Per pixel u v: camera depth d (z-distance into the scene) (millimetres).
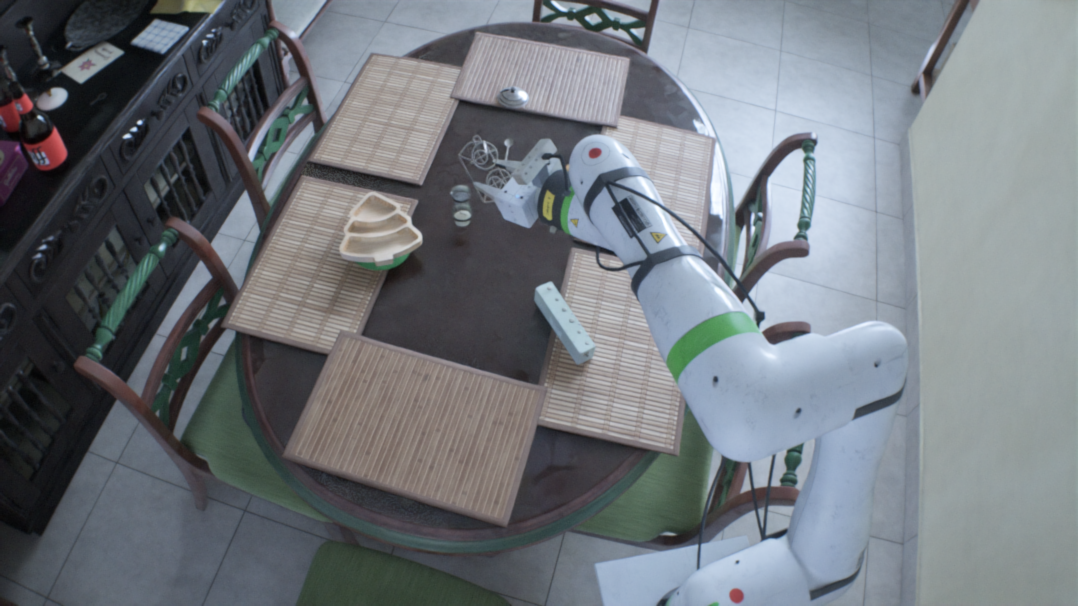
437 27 3433
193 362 1795
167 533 2092
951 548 1898
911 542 2132
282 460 1468
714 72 3361
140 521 2105
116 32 2118
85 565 2016
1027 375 1756
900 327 2635
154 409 1639
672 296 972
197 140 2390
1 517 1933
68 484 2139
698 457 1825
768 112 3232
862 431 967
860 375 909
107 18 2177
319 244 1749
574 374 1595
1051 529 1480
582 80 2118
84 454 2195
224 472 1741
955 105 2629
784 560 1130
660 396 1576
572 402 1559
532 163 1282
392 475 1450
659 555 1376
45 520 2053
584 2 2520
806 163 1895
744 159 3058
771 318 2627
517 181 1290
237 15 2401
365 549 1666
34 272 1788
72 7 2186
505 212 1370
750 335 924
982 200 2249
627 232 1060
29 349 1833
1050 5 1990
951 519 1946
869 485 1037
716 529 1579
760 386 877
